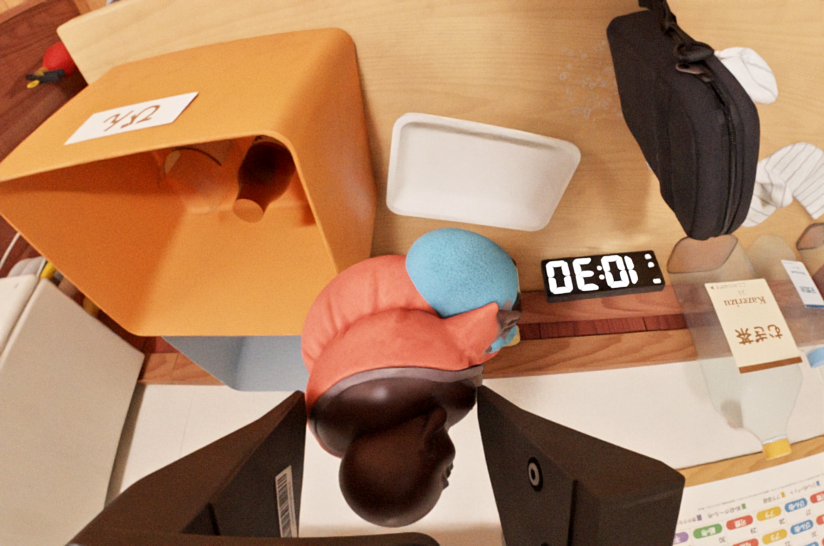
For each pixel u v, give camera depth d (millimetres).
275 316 322
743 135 172
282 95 181
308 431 476
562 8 264
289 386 476
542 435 93
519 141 369
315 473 446
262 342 507
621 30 242
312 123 193
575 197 442
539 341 549
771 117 352
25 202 171
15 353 262
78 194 220
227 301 325
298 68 202
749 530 413
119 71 216
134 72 212
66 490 300
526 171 402
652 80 213
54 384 311
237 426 470
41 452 278
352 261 290
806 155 392
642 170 413
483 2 256
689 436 493
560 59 302
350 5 244
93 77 229
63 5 591
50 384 305
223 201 379
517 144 372
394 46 279
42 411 289
